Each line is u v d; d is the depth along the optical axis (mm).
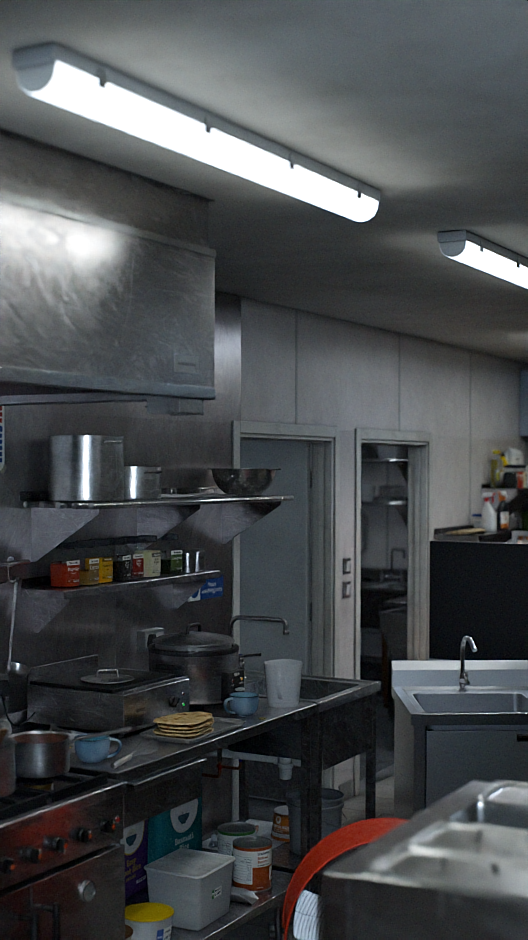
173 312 3688
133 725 4499
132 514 5333
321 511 6966
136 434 5354
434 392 8232
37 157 3183
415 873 2145
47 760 3817
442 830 2402
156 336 3613
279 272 5321
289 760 5574
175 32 2366
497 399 9294
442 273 5328
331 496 6950
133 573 5090
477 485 8938
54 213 3205
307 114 2924
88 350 3340
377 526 11087
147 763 4117
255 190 3738
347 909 2150
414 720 5307
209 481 5859
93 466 4638
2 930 3436
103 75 2545
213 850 5508
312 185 3370
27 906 3527
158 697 4634
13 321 3081
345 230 4368
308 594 6994
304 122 2993
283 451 7039
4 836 3439
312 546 7008
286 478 7030
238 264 5113
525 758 5333
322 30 2353
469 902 2044
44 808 3604
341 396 7048
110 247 3420
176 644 4987
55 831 3648
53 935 3552
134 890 4924
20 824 3496
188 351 3758
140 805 4105
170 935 4376
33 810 3581
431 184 3647
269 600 7091
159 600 5511
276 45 2440
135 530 5353
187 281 3751
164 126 2767
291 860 5370
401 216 4118
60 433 4914
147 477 4953
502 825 2569
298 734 5316
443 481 8378
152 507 5323
